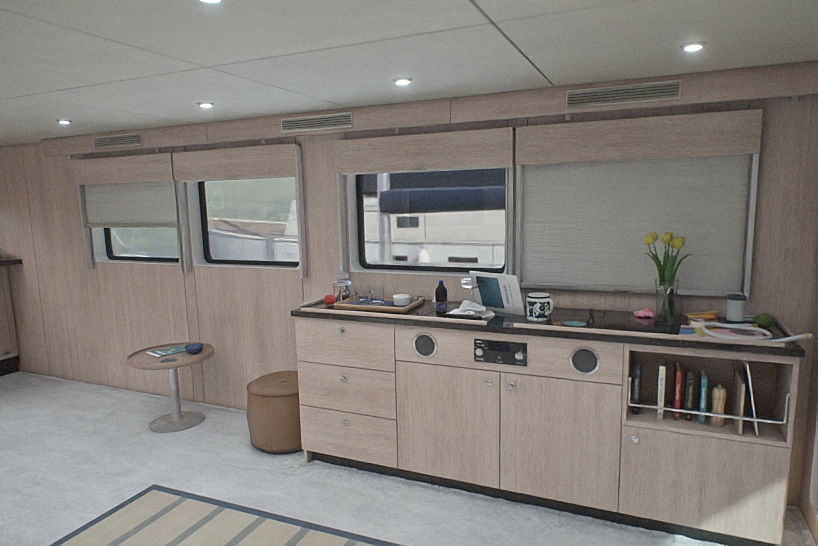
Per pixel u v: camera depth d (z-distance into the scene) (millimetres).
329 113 3034
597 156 2543
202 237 3811
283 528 2386
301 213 3297
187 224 3722
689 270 2494
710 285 2467
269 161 3301
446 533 2334
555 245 2725
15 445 3292
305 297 3415
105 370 4303
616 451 2268
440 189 6799
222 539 2317
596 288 2655
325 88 2459
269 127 3211
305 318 2820
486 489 2610
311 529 2374
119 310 4136
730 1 1456
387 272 3149
